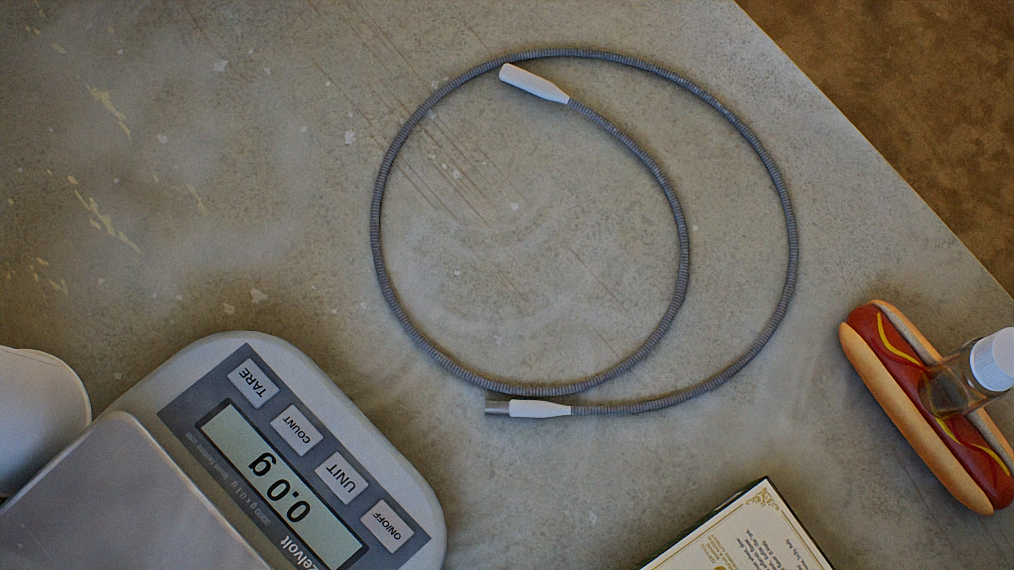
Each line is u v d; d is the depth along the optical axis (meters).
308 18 0.751
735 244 0.726
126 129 0.726
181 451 0.624
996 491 0.665
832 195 0.737
